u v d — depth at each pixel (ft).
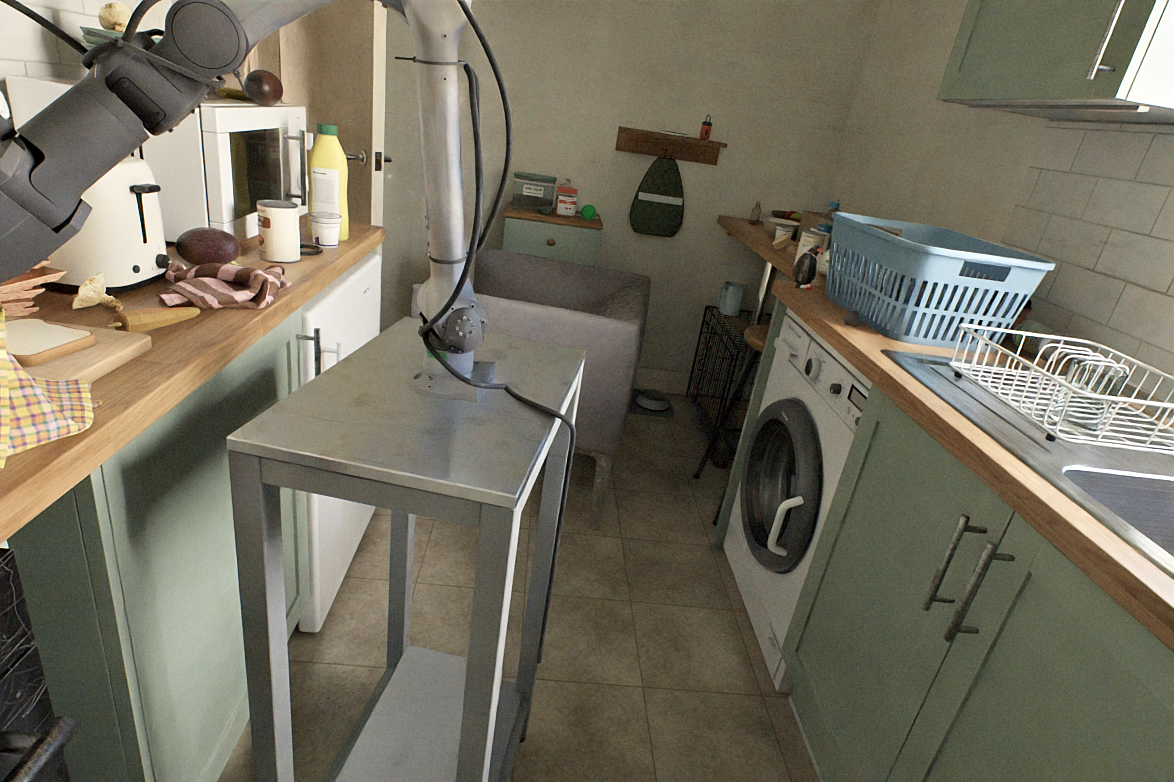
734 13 8.962
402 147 9.473
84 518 2.328
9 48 4.026
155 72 1.991
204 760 3.519
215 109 3.894
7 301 2.868
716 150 9.615
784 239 7.640
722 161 9.730
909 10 8.192
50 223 1.959
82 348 2.570
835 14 9.016
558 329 6.342
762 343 7.075
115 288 3.273
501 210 9.884
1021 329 4.965
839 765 4.154
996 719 2.951
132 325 2.844
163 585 2.882
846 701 4.207
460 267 2.688
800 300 5.469
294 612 4.684
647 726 4.995
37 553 2.379
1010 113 6.147
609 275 8.176
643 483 8.289
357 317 5.229
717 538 7.186
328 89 7.373
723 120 9.503
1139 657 2.304
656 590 6.448
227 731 3.727
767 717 5.236
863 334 4.755
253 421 2.401
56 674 2.610
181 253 3.861
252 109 4.352
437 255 2.645
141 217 3.334
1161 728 2.226
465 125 9.389
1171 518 3.200
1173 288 4.344
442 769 3.570
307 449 2.281
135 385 2.494
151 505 2.711
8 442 1.957
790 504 5.011
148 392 2.459
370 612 5.643
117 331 2.777
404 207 9.809
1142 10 3.627
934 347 4.710
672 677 5.470
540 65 9.120
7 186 1.833
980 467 3.108
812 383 5.375
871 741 3.885
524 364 3.299
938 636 3.364
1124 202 4.788
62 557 2.390
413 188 9.705
